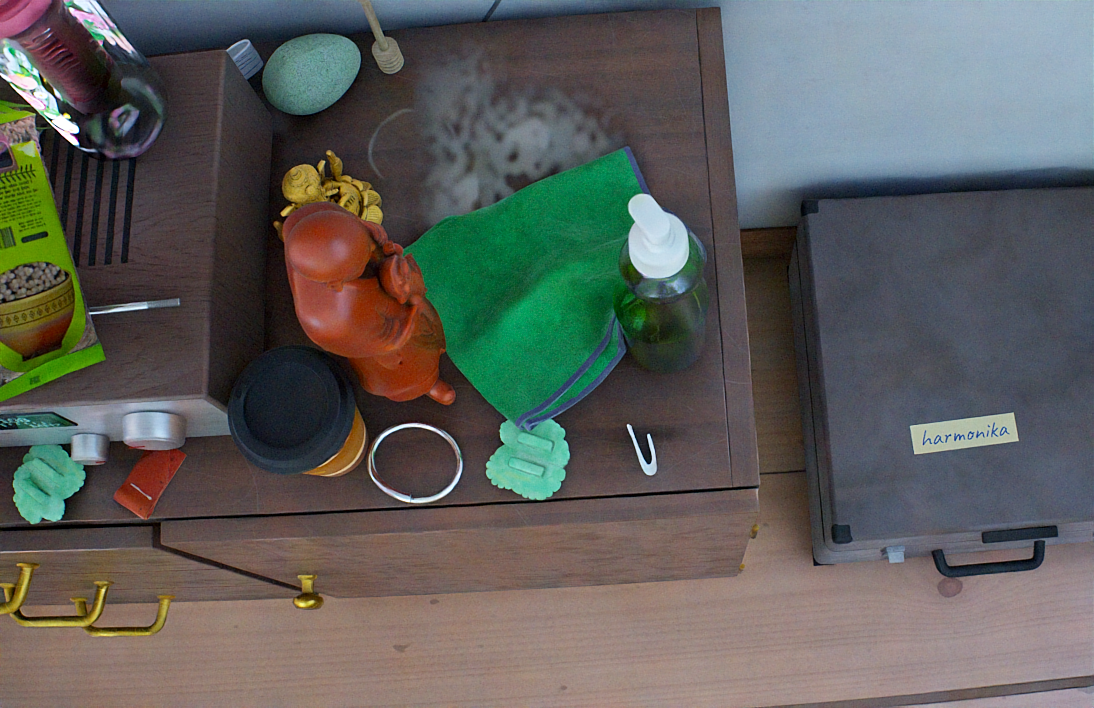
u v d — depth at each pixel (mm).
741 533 1004
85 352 777
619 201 951
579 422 910
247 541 887
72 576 1060
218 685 1448
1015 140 1333
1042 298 1354
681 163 966
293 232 655
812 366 1380
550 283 905
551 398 901
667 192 959
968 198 1385
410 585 1246
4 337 709
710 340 928
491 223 932
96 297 803
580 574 1231
